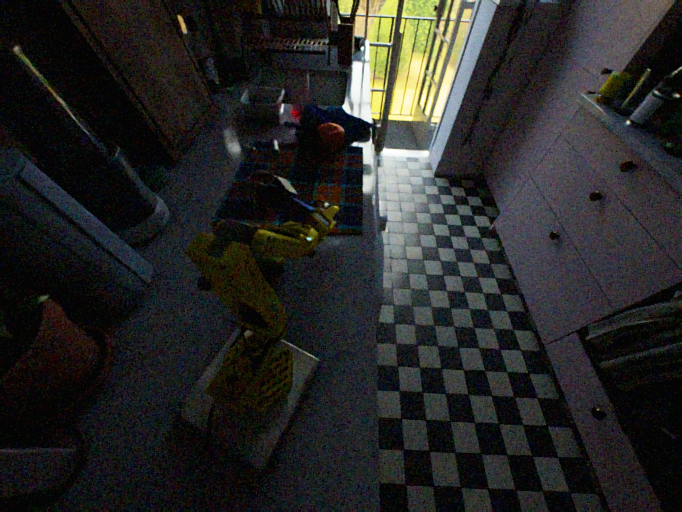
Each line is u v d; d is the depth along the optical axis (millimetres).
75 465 322
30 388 286
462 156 2043
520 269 1471
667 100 848
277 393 349
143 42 608
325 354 415
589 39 1189
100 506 300
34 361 276
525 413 1141
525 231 1446
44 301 306
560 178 1221
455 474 1007
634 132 907
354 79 1111
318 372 398
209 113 852
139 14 599
